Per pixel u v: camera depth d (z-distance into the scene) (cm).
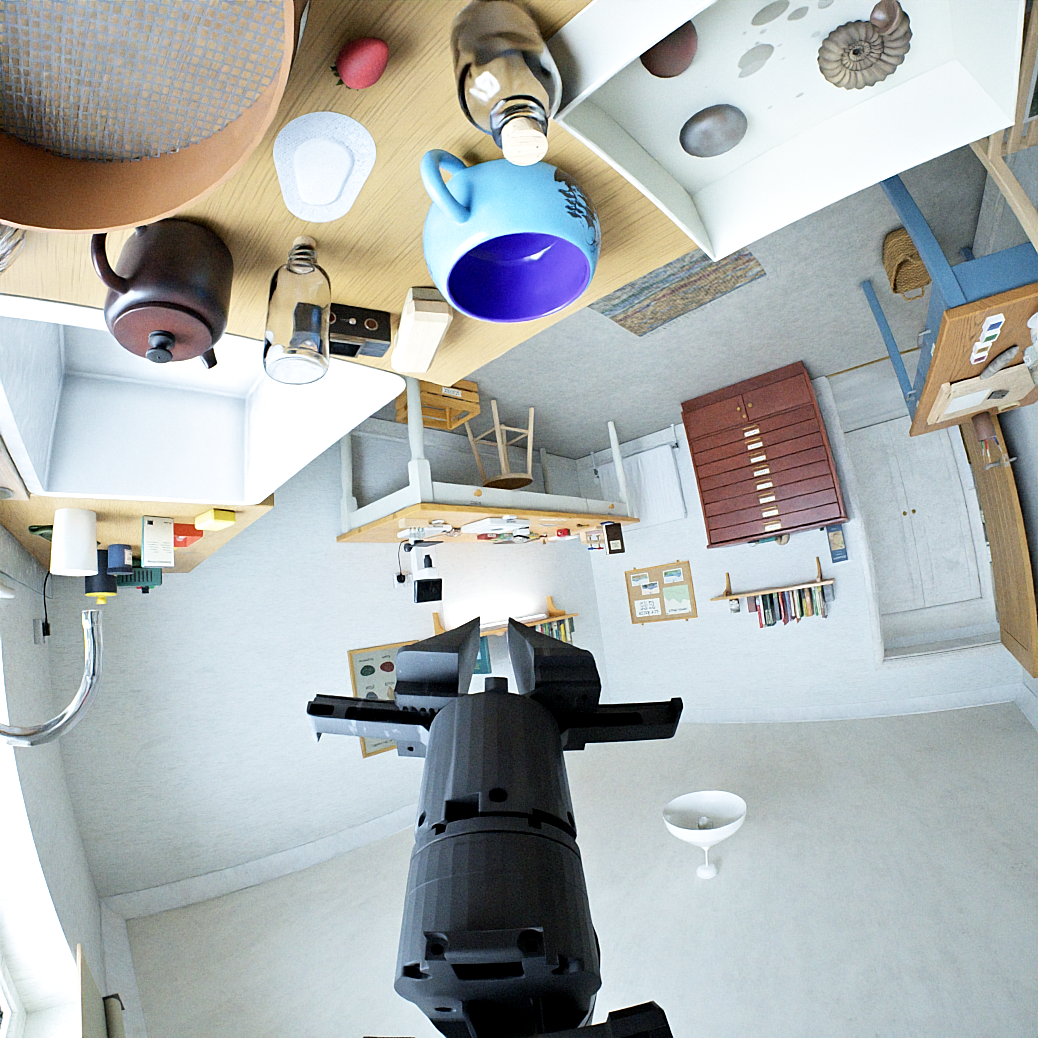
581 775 265.5
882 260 148.6
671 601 353.5
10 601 79.0
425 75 16.3
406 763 235.6
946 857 95.5
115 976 75.2
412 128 19.3
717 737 283.7
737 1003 75.1
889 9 10.0
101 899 108.9
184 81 12.7
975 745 152.8
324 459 241.0
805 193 19.9
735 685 313.9
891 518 391.9
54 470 57.7
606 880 150.3
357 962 109.8
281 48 13.1
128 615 154.4
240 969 98.1
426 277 32.3
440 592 224.4
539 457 381.8
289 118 16.9
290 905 140.7
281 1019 79.4
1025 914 56.5
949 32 10.2
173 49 11.0
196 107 14.5
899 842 115.6
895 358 159.0
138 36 9.8
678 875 143.6
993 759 134.1
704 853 154.3
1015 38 6.8
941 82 12.5
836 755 205.3
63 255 19.4
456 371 48.1
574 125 15.5
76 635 136.3
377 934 126.0
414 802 232.2
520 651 23.3
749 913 110.7
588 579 399.7
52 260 19.3
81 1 7.3
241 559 197.4
